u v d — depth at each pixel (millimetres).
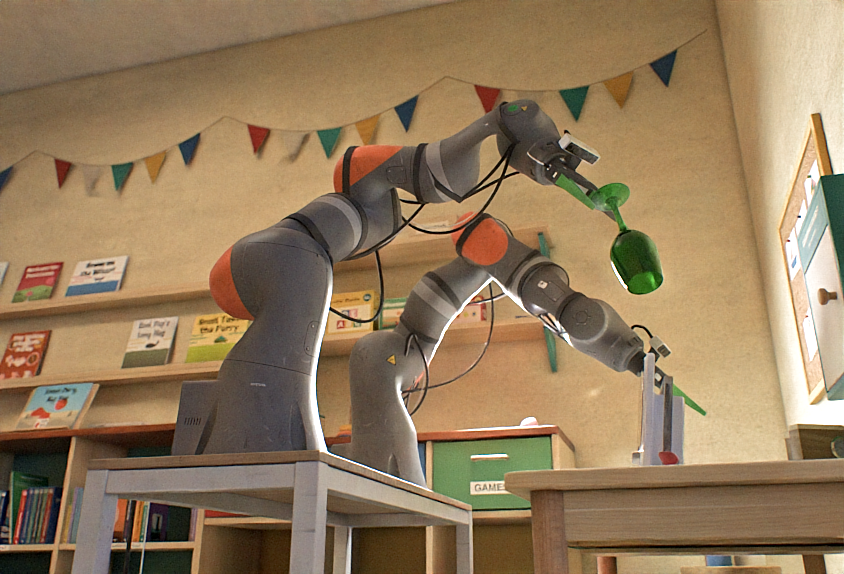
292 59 3691
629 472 1049
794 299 2095
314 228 1530
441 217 2945
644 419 1142
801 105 1814
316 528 1054
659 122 3026
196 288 3271
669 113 3027
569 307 1762
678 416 1155
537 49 3309
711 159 2911
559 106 3180
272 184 3466
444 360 2940
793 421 2388
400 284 3106
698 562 2457
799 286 2009
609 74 3165
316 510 1062
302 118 3548
